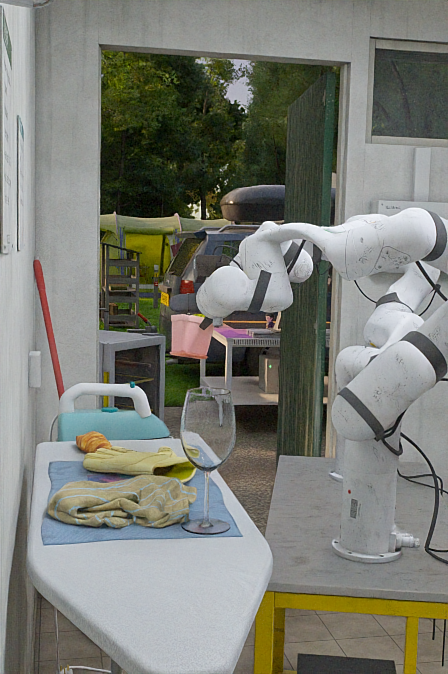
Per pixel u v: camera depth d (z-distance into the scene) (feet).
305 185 12.232
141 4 9.915
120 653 3.236
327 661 6.879
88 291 10.178
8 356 4.113
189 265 25.191
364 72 10.549
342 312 10.858
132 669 3.156
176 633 3.352
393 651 9.319
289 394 13.324
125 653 3.213
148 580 3.871
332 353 11.061
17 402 5.139
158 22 9.977
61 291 10.114
